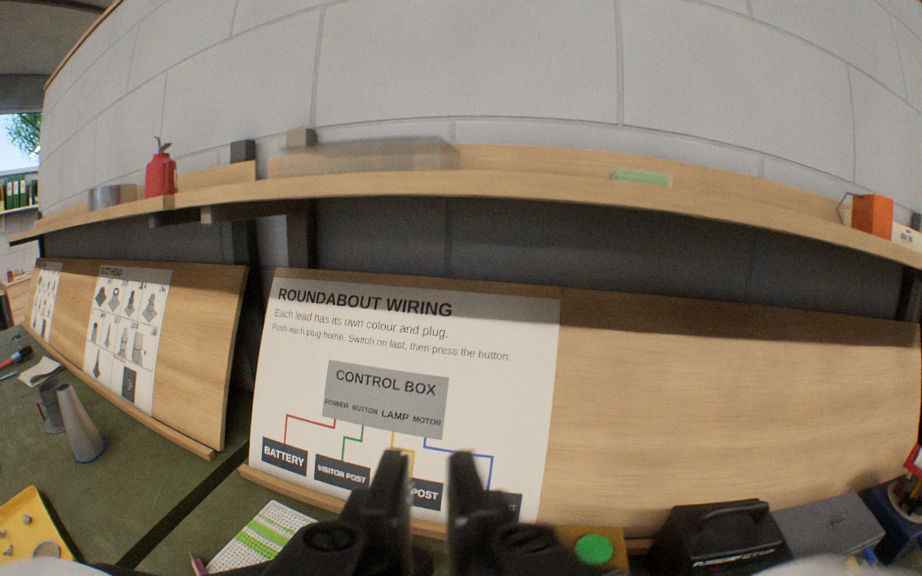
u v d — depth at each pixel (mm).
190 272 529
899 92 232
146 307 535
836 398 324
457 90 427
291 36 437
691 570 225
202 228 564
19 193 1485
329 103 460
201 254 580
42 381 448
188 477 379
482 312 434
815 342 351
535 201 450
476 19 393
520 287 435
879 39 212
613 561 266
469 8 389
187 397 474
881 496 208
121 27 476
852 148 312
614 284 459
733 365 370
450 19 398
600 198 238
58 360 564
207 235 565
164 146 379
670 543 269
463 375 420
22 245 1709
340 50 434
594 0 355
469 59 412
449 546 74
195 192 301
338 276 475
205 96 491
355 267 522
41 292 701
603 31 368
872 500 219
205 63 472
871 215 210
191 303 513
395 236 498
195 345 493
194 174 498
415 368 430
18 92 1087
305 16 424
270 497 387
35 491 195
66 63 550
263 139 494
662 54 360
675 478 352
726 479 338
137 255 631
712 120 371
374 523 52
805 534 219
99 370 534
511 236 468
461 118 437
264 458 431
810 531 220
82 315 591
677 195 226
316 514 376
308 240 499
